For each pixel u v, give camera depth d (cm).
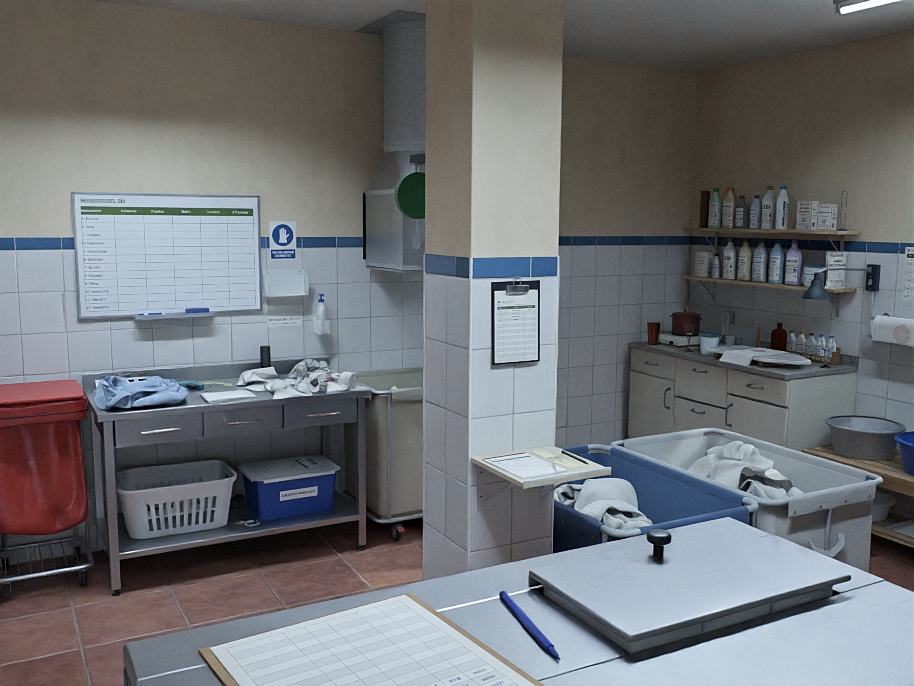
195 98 447.8
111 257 437.4
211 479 458.3
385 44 464.1
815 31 472.7
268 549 458.0
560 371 580.6
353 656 79.4
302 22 462.3
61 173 422.8
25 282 421.6
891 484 437.4
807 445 494.1
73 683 325.3
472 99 240.6
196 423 407.0
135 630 367.3
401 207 305.2
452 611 89.6
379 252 481.3
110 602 393.6
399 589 94.8
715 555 99.5
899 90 473.2
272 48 463.1
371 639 82.7
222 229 461.7
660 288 612.5
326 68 478.4
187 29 441.6
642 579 92.7
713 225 581.1
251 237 469.6
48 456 394.0
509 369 257.7
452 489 265.6
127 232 439.5
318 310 488.2
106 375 441.9
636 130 584.6
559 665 79.0
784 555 99.7
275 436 491.9
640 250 599.6
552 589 91.0
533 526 269.4
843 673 78.0
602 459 347.0
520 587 95.6
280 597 400.7
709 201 583.3
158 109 440.0
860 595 94.4
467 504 256.7
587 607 85.9
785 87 539.7
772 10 426.5
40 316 426.6
